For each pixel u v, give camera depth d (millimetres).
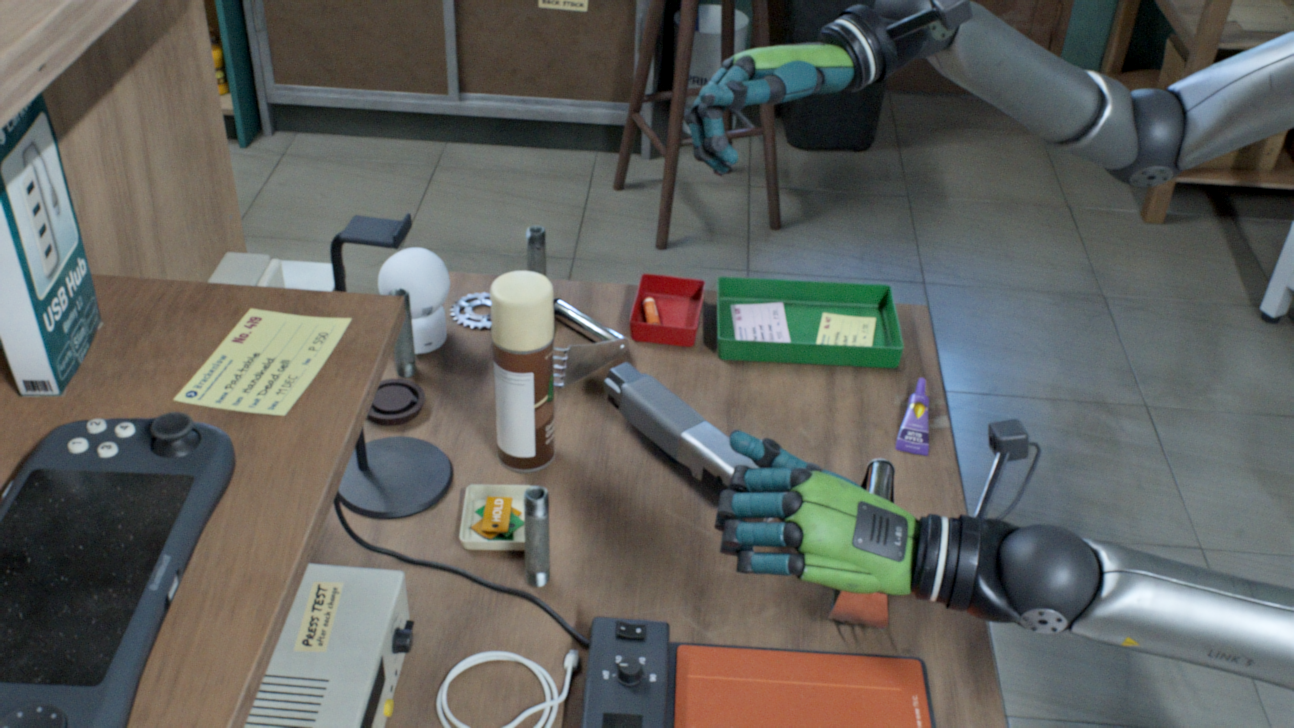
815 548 864
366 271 2886
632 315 1411
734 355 1386
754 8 2799
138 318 698
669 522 1186
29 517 539
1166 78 3419
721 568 1141
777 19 3632
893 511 889
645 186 3242
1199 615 842
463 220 3080
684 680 1027
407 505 1183
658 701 979
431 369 1363
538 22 3183
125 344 679
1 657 479
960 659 1066
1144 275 2974
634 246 3008
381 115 3373
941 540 869
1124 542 2262
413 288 1327
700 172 3311
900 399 1346
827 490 877
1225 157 3114
